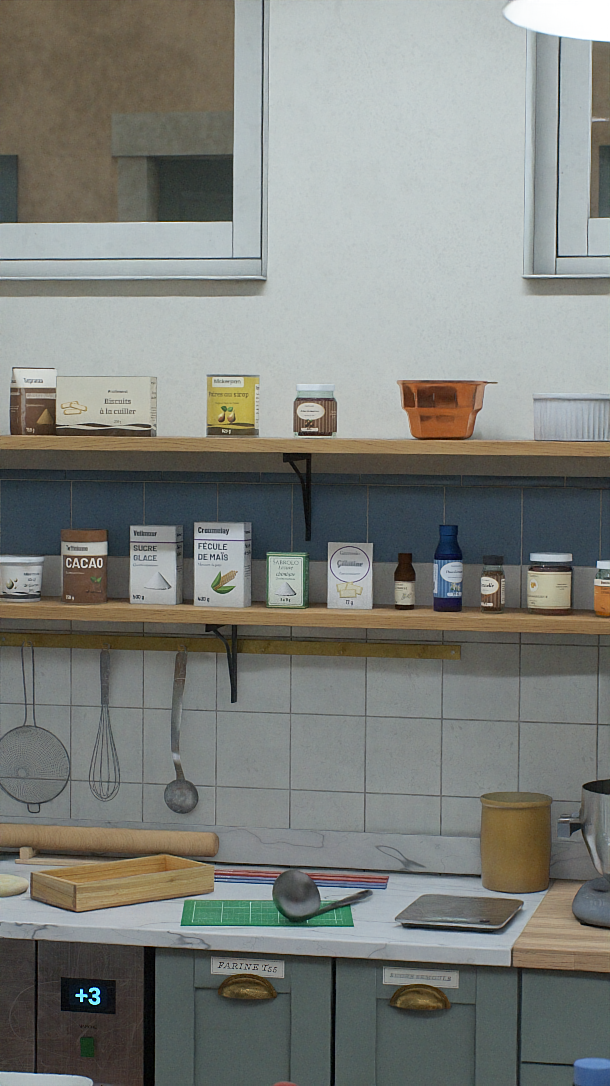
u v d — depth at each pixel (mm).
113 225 5027
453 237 4733
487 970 4169
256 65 4945
